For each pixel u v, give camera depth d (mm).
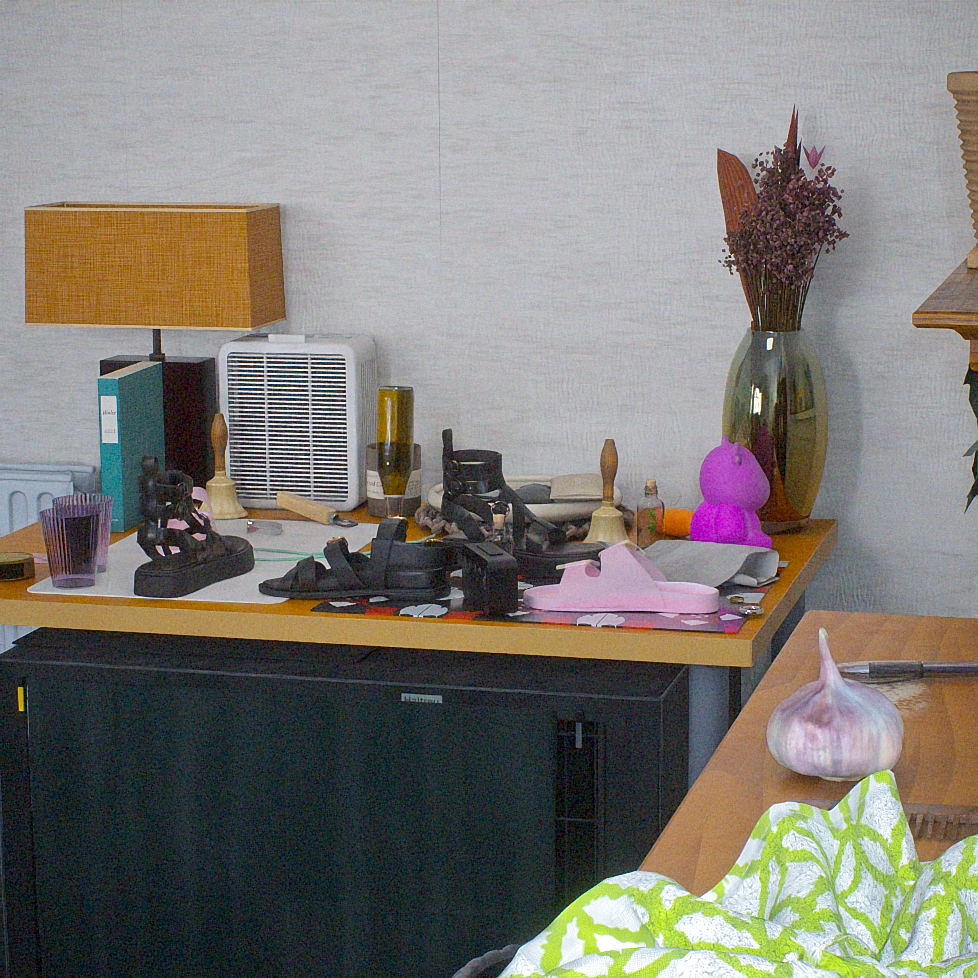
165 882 3411
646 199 3855
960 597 3834
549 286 3920
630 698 3206
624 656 3112
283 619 3225
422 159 3939
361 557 3365
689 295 3864
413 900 3328
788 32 3754
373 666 3369
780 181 3694
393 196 3962
